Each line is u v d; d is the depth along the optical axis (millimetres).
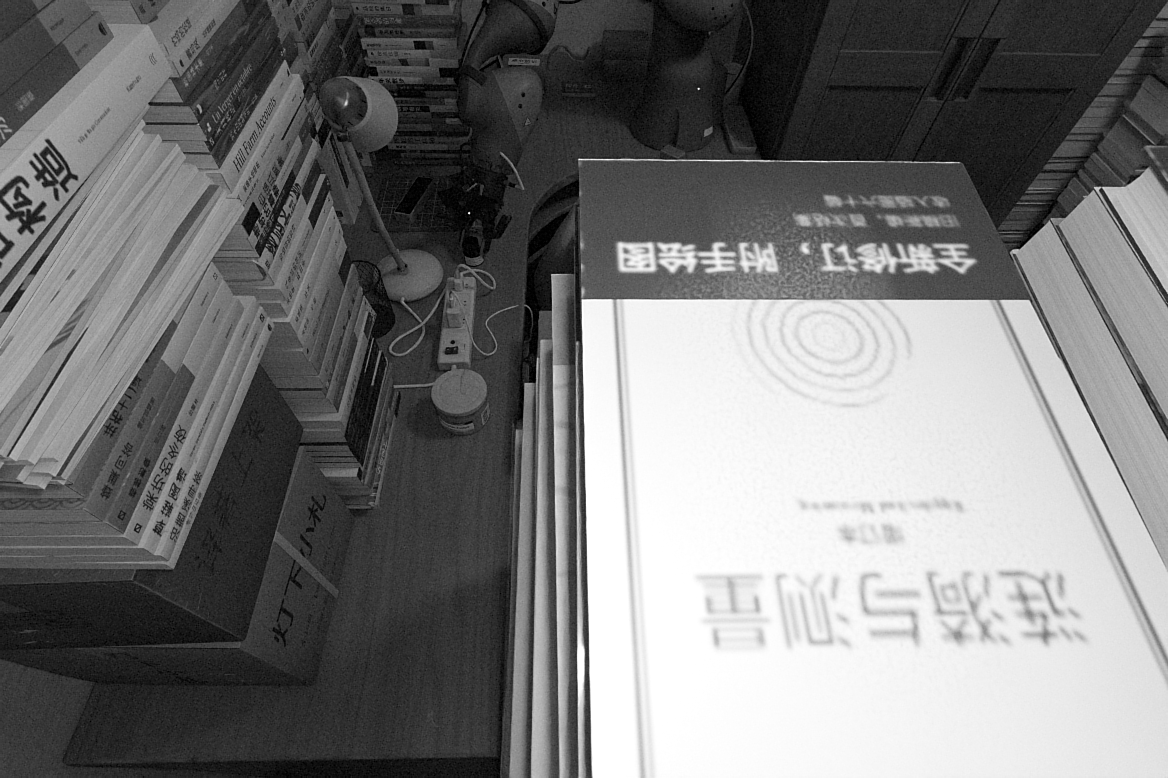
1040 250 286
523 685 336
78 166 327
